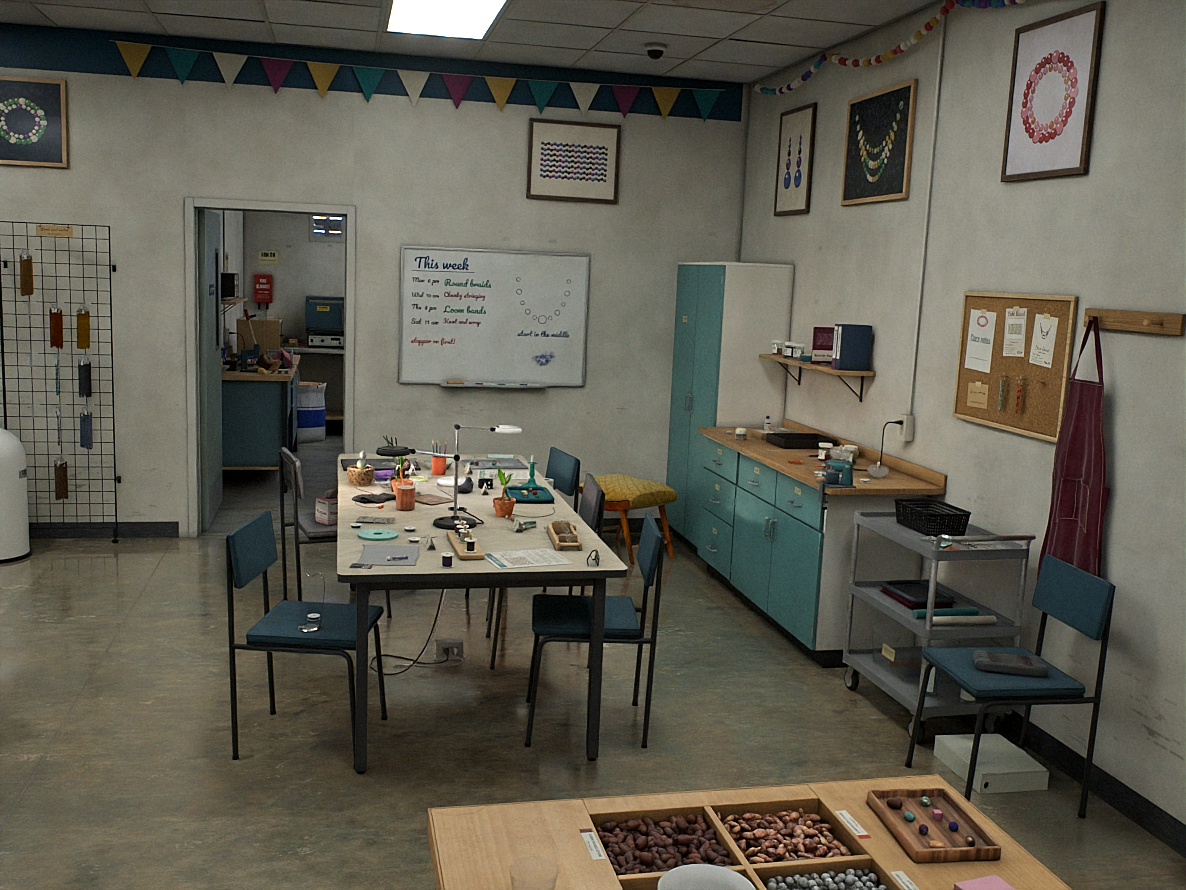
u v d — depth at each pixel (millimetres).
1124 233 3794
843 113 5935
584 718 4400
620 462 7516
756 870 1632
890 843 1716
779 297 6571
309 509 7895
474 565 3825
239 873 3178
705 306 6768
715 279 6591
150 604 5593
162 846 3304
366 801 3641
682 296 7224
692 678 4890
